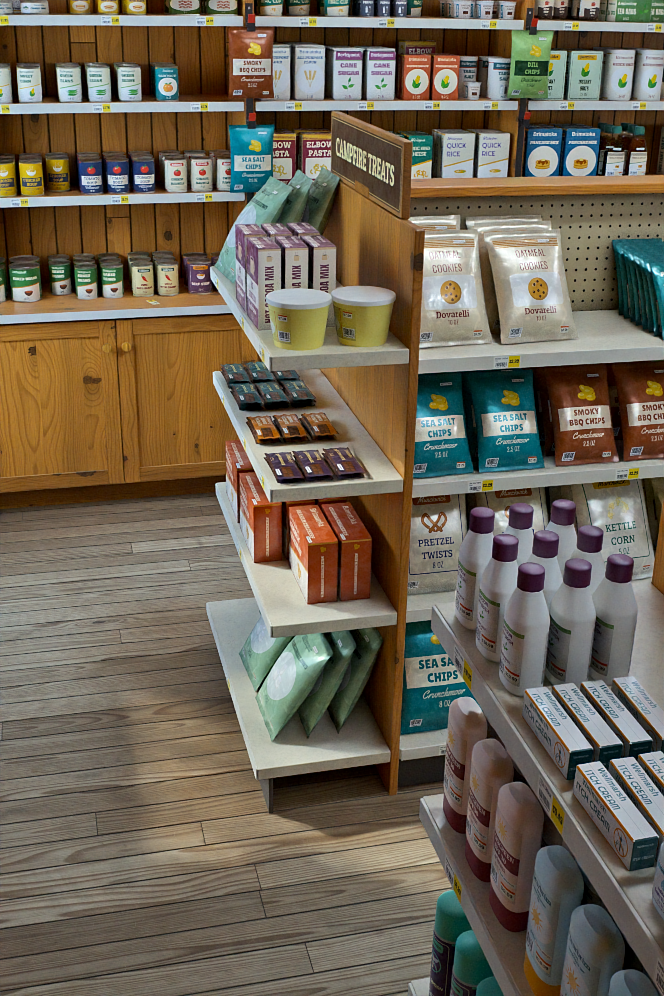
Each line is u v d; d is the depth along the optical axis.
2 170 3.828
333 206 2.829
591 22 4.075
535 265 2.514
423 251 2.245
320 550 2.543
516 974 1.214
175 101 3.874
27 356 3.957
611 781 1.014
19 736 2.955
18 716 3.036
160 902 2.430
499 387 2.585
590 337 2.568
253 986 2.229
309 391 2.858
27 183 3.866
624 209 2.719
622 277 2.714
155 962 2.279
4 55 3.933
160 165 4.125
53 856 2.551
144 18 3.729
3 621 3.483
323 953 2.309
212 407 4.189
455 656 1.295
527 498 2.756
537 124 4.352
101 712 3.060
